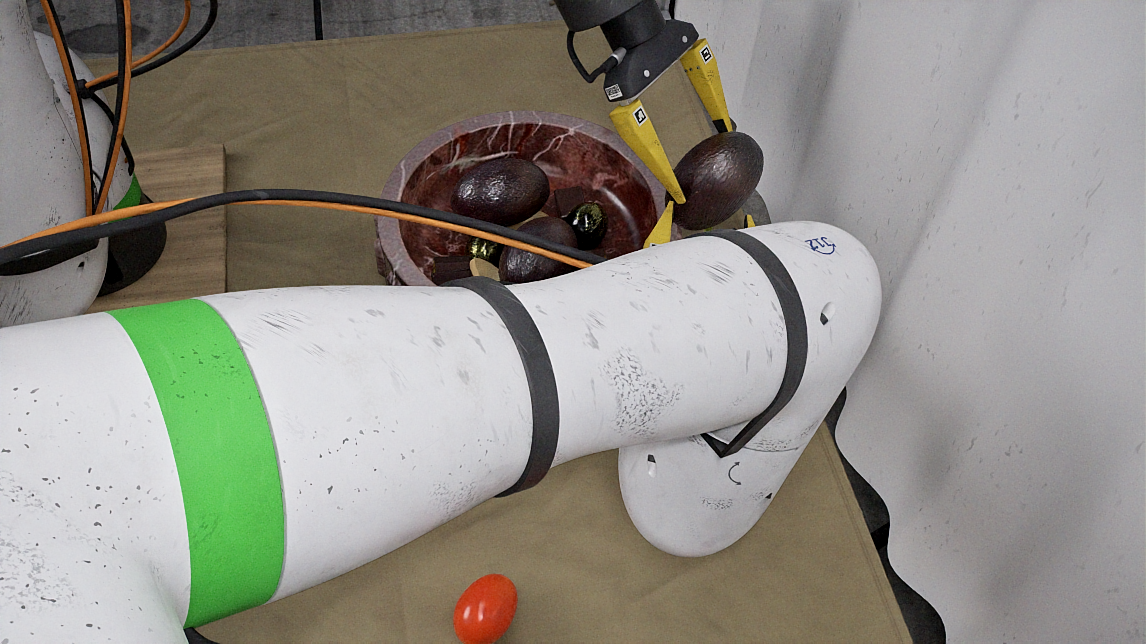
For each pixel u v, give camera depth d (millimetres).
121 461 344
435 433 417
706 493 638
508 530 1003
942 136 851
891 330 928
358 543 408
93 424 344
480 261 1062
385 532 416
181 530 355
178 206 494
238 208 1231
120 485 343
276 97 1346
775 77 1164
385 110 1341
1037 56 686
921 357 905
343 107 1341
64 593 304
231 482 364
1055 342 717
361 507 398
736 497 639
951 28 819
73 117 956
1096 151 665
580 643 941
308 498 382
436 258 1065
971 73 796
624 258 540
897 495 1009
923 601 1683
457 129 1138
